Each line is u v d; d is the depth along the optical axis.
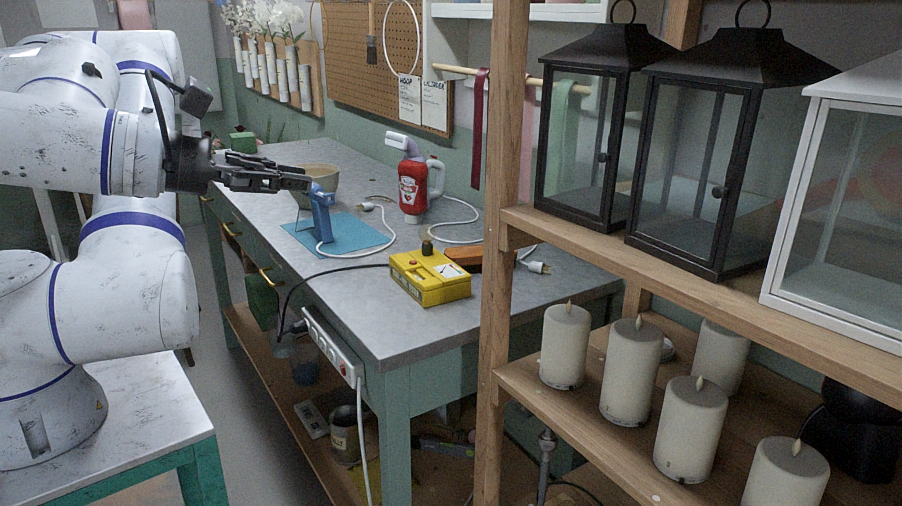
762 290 0.597
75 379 0.897
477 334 1.068
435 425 1.770
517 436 1.782
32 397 0.836
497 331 0.979
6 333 0.786
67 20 3.277
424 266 1.187
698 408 0.718
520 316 1.116
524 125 1.287
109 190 0.648
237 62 3.417
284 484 1.875
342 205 1.697
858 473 0.766
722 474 0.781
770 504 0.673
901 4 0.757
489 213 0.908
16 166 0.595
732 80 0.574
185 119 0.671
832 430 0.794
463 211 1.652
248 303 2.491
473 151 1.409
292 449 2.022
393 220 1.580
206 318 2.862
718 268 0.637
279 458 1.982
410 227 1.531
